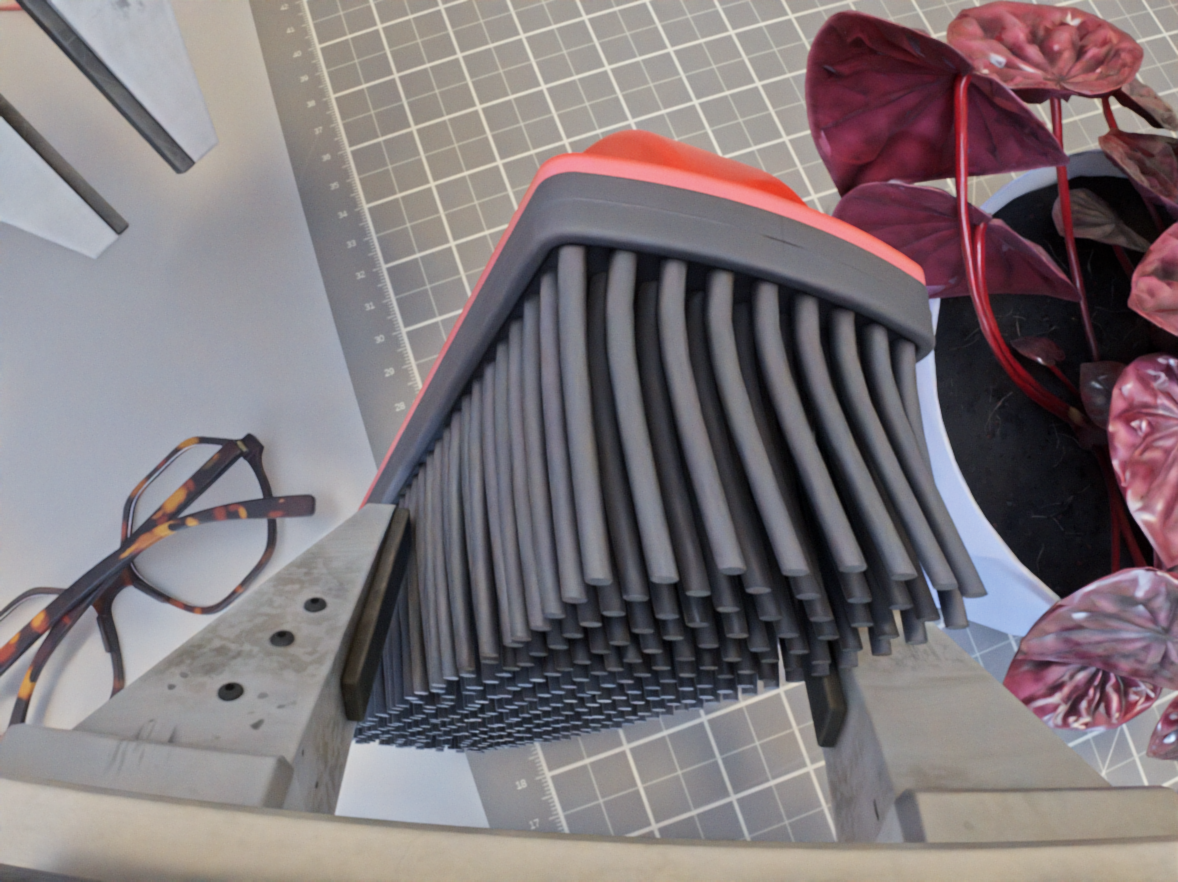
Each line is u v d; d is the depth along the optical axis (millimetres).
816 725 102
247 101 333
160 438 300
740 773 266
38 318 313
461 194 317
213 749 79
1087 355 194
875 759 87
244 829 53
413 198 318
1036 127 135
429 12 338
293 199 322
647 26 334
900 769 83
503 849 53
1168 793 77
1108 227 186
